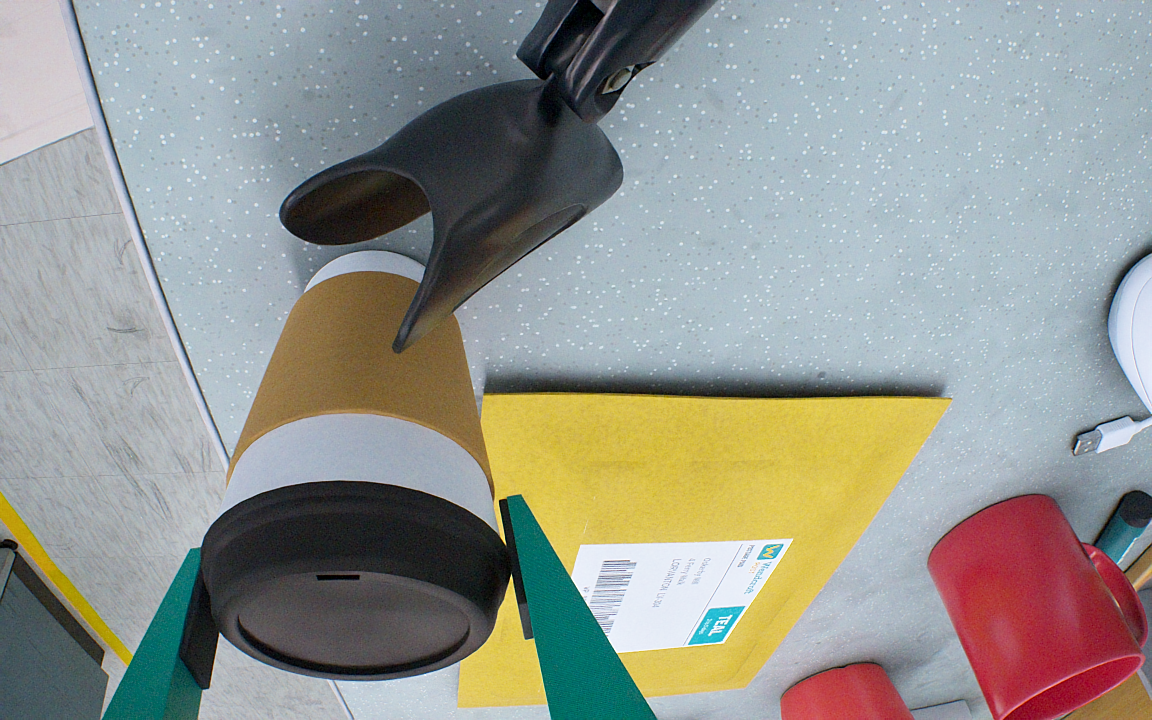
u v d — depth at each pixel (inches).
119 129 6.86
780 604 14.69
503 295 9.04
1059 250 9.64
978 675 13.39
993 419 12.17
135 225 7.63
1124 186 8.96
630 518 11.38
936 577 14.95
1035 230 9.33
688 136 7.87
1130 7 7.13
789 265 9.27
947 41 7.34
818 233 8.97
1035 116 8.08
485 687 15.84
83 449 53.46
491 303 9.10
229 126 7.06
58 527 59.74
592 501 10.94
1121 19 7.24
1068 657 11.73
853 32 7.20
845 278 9.53
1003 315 10.41
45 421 50.90
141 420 52.18
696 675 16.07
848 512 12.59
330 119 7.20
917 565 15.52
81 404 50.26
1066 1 7.06
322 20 6.49
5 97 10.76
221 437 10.11
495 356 9.71
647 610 13.54
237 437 10.13
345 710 16.99
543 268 8.84
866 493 12.41
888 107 7.85
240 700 87.41
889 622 17.47
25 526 59.14
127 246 42.12
